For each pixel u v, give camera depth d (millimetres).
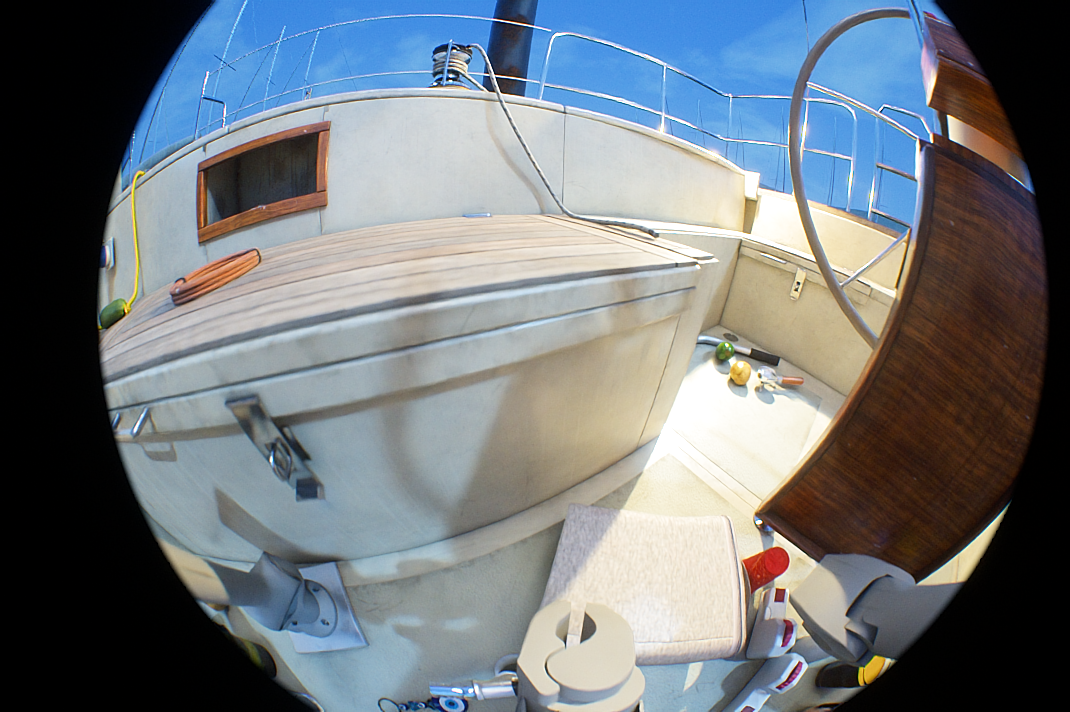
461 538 318
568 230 459
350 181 426
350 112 360
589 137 720
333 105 326
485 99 531
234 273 162
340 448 170
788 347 872
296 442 138
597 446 419
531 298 211
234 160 250
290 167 410
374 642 97
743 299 1025
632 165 824
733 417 618
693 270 332
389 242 315
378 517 220
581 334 259
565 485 425
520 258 262
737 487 425
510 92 1462
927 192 79
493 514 346
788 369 829
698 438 559
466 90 495
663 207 947
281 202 328
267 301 129
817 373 766
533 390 279
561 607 123
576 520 275
